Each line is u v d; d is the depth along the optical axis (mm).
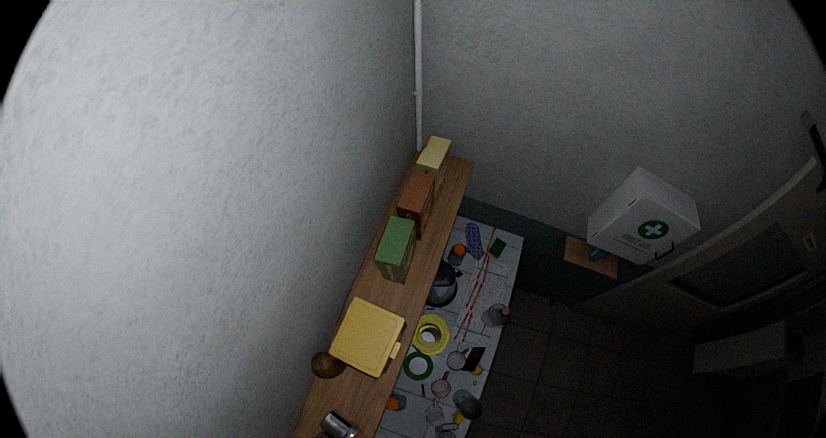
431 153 720
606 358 1748
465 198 1197
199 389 235
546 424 1571
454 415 941
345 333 571
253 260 318
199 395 234
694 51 255
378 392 628
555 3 366
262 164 281
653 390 1567
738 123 287
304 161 364
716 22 150
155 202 152
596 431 1494
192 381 222
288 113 290
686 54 277
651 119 484
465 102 732
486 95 681
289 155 326
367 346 560
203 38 129
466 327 1114
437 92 732
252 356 355
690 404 1411
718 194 500
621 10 298
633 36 334
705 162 460
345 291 717
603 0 302
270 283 371
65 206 59
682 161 517
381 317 587
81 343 73
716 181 474
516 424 1590
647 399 1541
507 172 942
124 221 122
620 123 554
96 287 96
